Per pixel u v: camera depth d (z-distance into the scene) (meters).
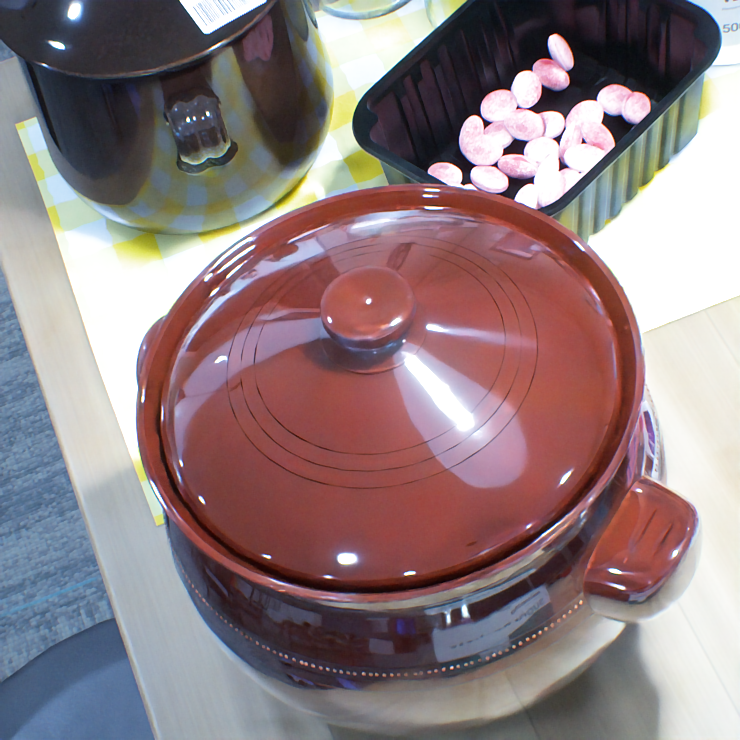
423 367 0.823
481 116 1.195
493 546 0.803
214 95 1.059
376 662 0.836
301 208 0.927
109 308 1.157
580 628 0.854
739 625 0.971
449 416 0.816
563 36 1.208
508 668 0.845
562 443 0.819
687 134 1.144
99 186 1.143
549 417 0.823
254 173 1.136
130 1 1.066
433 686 0.844
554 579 0.833
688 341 1.078
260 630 0.853
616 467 0.815
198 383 0.865
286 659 0.854
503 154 1.178
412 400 0.818
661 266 1.111
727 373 1.061
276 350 0.849
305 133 1.150
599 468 0.825
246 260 0.923
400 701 0.852
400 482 0.809
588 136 1.151
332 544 0.809
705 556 0.997
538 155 1.152
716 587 0.986
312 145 1.161
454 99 1.172
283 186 1.160
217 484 0.835
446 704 0.855
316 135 1.162
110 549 1.058
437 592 0.794
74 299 1.168
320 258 0.885
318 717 0.892
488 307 0.847
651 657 0.969
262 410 0.837
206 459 0.842
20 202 1.222
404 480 0.809
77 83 1.077
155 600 1.034
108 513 1.072
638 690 0.959
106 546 1.060
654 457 0.879
